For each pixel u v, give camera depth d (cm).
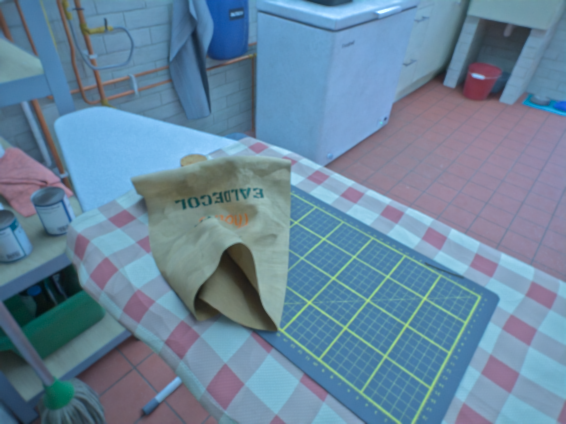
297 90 197.5
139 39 170.9
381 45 209.3
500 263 50.9
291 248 50.7
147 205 54.7
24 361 116.7
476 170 236.7
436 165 238.5
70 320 116.8
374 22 192.1
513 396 37.5
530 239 189.5
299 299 44.4
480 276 49.3
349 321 42.5
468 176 230.8
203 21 172.6
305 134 208.3
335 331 41.4
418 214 57.9
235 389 35.9
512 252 181.5
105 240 49.6
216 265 38.3
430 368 38.8
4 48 82.7
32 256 93.6
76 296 112.0
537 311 45.6
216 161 52.1
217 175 53.3
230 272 44.0
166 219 53.5
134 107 184.1
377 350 40.0
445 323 43.1
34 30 69.0
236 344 39.6
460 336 41.9
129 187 59.3
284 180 53.3
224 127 239.4
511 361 40.3
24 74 73.0
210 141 71.8
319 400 35.9
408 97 320.2
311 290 45.5
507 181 229.1
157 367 127.5
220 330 40.7
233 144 71.1
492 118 297.4
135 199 56.9
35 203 92.1
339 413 35.1
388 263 49.7
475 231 191.6
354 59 193.3
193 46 181.9
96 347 121.3
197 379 37.4
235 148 70.1
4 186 107.1
